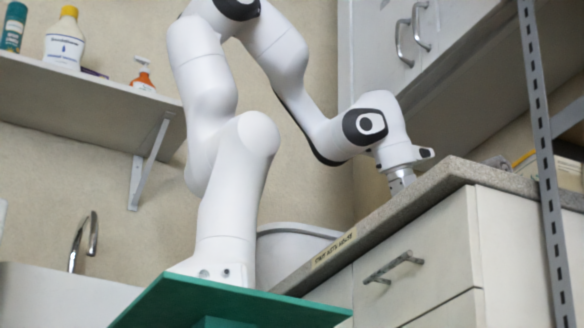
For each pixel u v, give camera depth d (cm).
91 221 235.4
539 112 156.5
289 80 203.6
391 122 207.7
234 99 185.0
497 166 156.7
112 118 261.0
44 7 286.3
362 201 303.7
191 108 182.3
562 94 225.5
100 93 250.3
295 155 306.1
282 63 199.9
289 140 307.6
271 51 199.2
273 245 228.5
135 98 252.1
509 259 146.0
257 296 152.7
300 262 226.9
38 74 243.3
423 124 243.2
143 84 261.4
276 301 154.3
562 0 199.4
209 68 182.5
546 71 221.8
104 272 257.9
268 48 199.1
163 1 308.6
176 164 283.7
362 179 307.3
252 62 314.8
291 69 201.0
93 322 186.9
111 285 191.5
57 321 183.7
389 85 236.3
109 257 260.6
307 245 229.0
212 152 177.8
